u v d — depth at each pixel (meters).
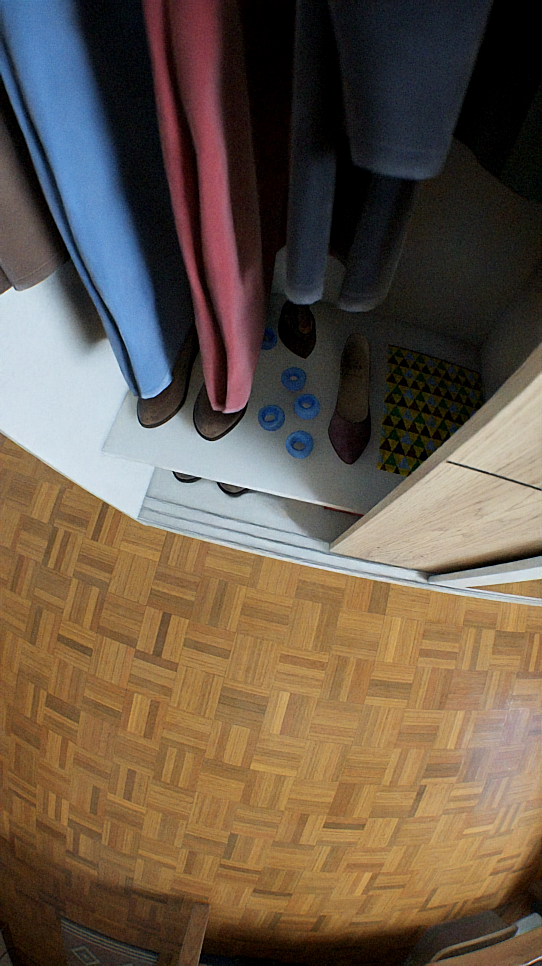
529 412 0.165
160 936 0.408
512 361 0.546
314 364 0.668
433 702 0.762
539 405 0.156
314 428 0.621
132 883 0.521
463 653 0.804
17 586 0.856
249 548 0.821
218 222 0.172
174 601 0.860
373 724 0.749
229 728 0.750
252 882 0.555
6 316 0.294
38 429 0.417
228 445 0.609
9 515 0.929
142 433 0.618
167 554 0.901
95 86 0.096
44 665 0.782
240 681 0.794
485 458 0.231
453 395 0.647
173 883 0.538
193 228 0.184
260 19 0.084
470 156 0.303
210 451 0.606
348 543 0.664
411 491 0.333
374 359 0.676
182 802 0.664
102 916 0.423
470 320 0.643
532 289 0.461
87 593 0.860
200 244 0.200
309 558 0.813
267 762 0.717
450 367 0.672
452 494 0.312
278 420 0.596
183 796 0.672
